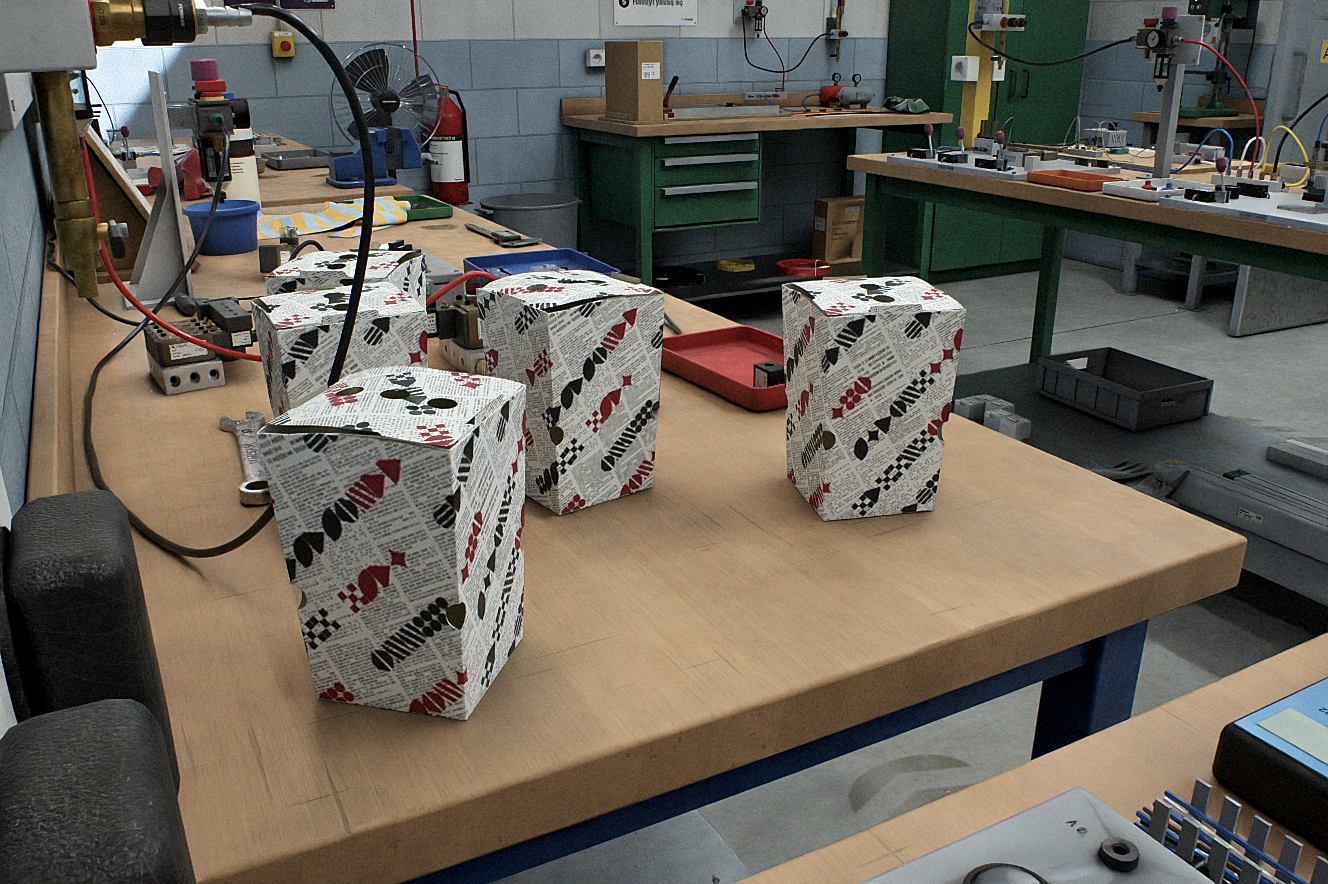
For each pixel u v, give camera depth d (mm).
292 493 519
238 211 1723
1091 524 769
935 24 5119
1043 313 3614
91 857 96
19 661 153
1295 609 2404
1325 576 2191
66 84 496
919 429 762
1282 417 3628
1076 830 363
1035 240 5746
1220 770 494
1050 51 5386
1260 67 4984
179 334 966
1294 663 595
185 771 512
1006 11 3068
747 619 647
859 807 1801
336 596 538
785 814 1787
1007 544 740
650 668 598
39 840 98
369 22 4259
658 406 1005
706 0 4907
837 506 773
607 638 628
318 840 469
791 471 839
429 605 527
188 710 559
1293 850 373
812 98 5314
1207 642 2278
